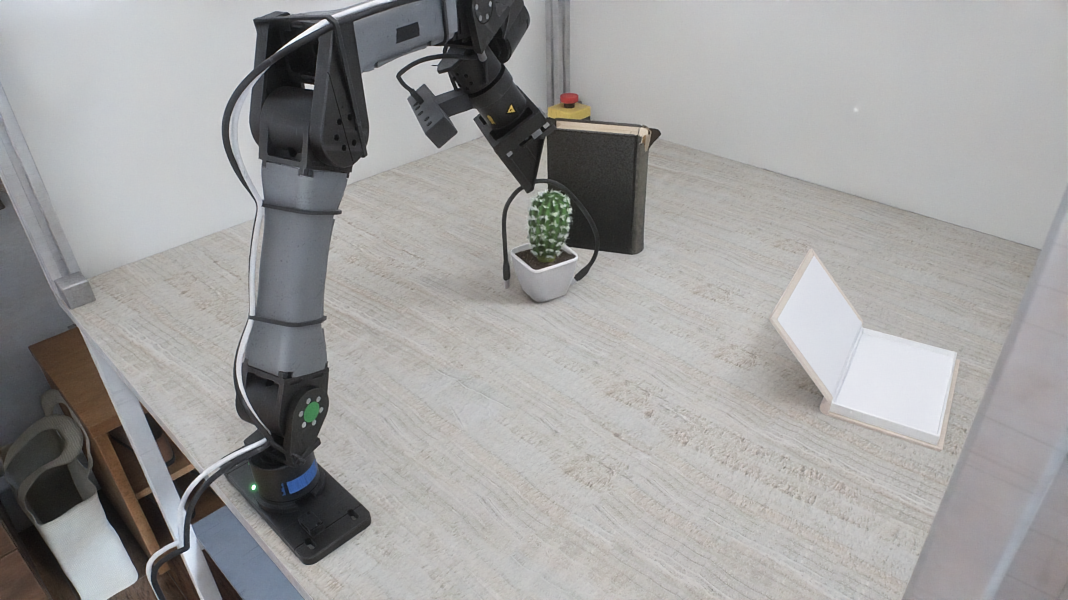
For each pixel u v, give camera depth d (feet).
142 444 4.181
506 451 2.642
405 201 4.442
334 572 2.231
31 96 3.308
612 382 2.950
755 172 4.656
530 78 5.463
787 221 4.080
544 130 2.924
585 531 2.333
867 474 2.500
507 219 4.200
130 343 3.274
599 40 5.230
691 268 3.682
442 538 2.326
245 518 2.417
